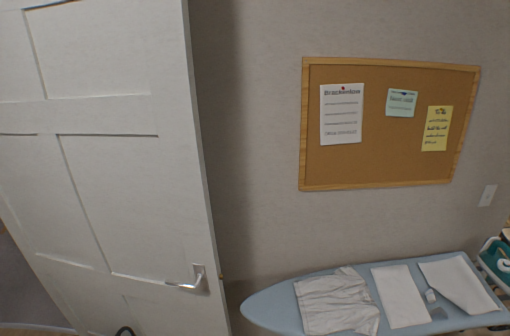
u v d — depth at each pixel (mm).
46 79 751
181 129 750
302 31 823
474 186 1093
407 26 804
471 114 938
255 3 785
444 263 1164
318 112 934
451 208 1146
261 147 1005
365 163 1023
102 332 1512
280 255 1252
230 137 987
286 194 1098
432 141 979
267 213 1140
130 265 1095
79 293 1317
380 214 1150
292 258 1262
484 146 1001
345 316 999
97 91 748
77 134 828
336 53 853
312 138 977
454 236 1230
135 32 656
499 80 873
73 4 636
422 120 942
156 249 1015
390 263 1207
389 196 1108
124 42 671
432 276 1112
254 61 867
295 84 901
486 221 1193
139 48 675
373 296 1069
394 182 1057
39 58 721
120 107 746
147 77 709
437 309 944
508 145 998
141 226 970
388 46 837
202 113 946
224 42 839
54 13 652
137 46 673
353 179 1055
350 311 1016
